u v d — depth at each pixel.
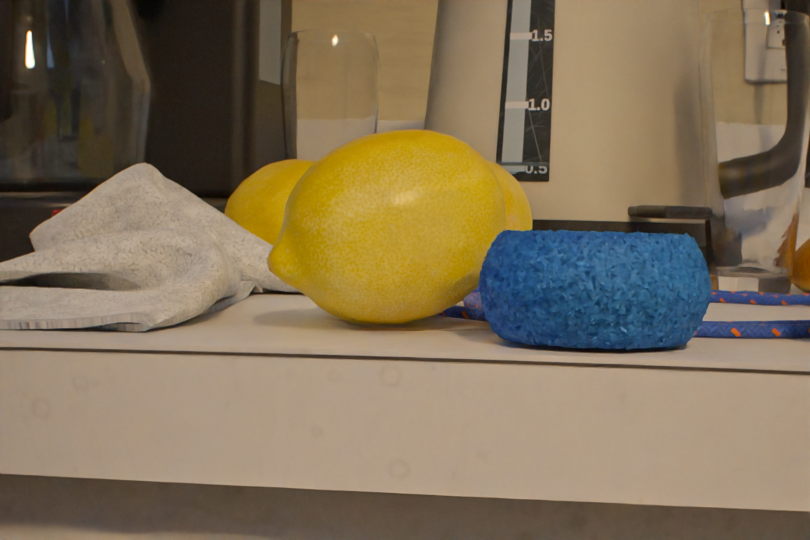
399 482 0.353
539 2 0.616
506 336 0.362
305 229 0.382
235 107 0.725
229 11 0.716
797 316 0.497
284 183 0.606
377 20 0.938
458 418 0.348
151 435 0.360
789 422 0.336
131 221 0.526
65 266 0.434
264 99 0.746
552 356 0.341
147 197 0.525
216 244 0.437
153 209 0.523
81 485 0.387
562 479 0.347
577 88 0.617
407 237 0.377
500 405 0.346
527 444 0.346
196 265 0.434
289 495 0.379
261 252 0.553
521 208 0.556
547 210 0.624
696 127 0.650
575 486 0.347
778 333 0.401
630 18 0.619
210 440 0.358
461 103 0.642
